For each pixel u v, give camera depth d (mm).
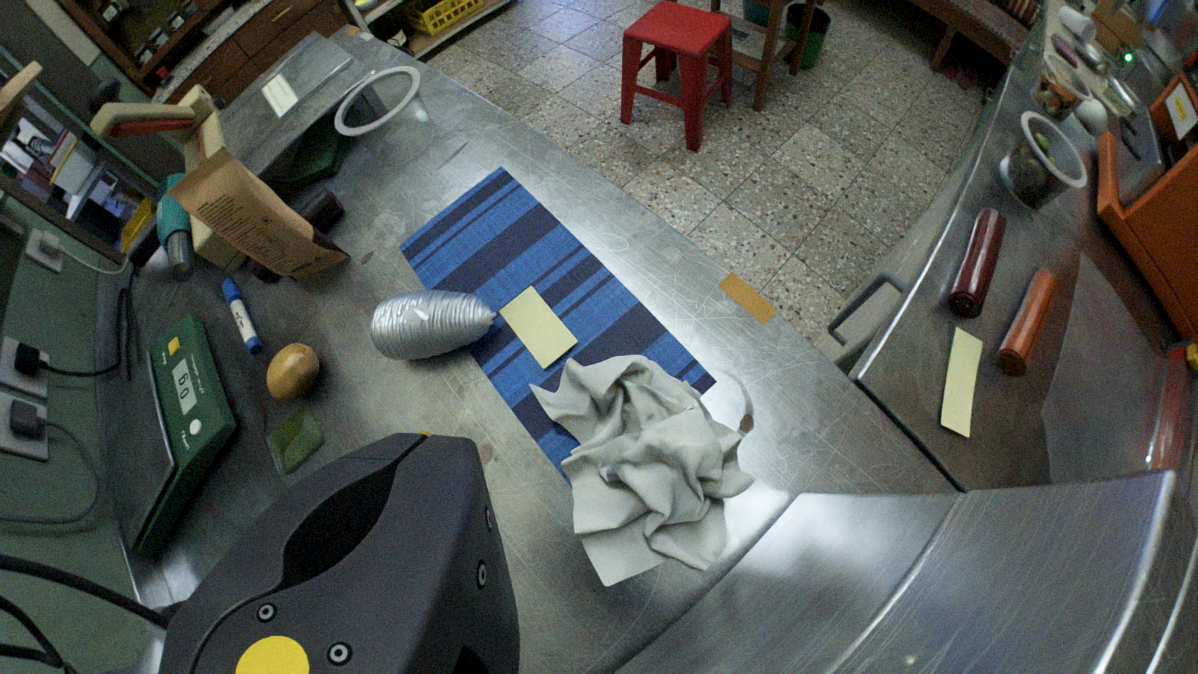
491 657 96
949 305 274
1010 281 270
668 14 1169
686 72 1170
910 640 67
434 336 291
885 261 854
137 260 425
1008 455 226
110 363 393
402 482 109
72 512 216
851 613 98
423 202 384
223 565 70
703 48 1087
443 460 123
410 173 402
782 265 1264
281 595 67
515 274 337
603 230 342
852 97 1470
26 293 257
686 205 1381
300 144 437
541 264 337
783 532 211
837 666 83
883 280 439
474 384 314
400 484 108
